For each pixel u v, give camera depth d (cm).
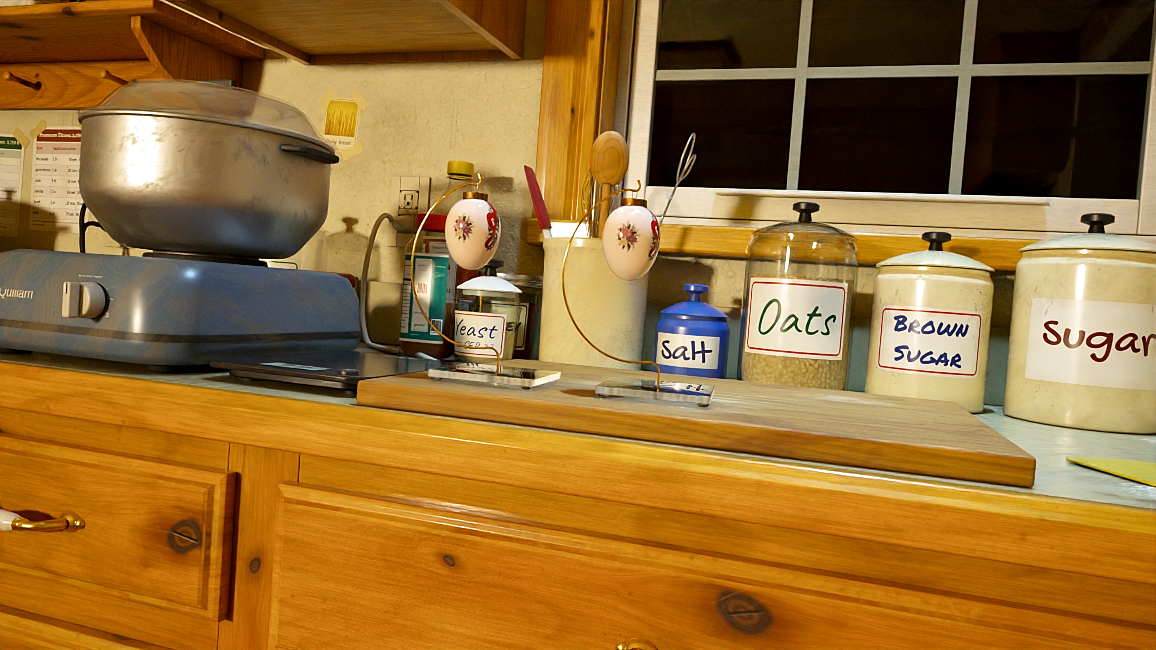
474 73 128.4
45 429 75.1
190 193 80.9
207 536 67.2
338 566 62.9
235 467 68.4
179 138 80.4
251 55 139.0
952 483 50.6
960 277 90.0
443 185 130.3
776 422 57.7
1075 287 84.7
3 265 78.9
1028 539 47.7
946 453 52.0
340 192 136.3
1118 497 50.0
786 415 62.0
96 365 77.4
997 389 103.7
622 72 128.3
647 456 55.3
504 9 118.1
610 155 97.4
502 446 58.2
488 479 58.6
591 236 117.8
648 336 118.0
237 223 84.3
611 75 125.2
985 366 92.4
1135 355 83.0
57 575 72.9
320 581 63.5
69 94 152.5
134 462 70.1
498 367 70.2
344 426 62.3
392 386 63.6
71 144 154.9
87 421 73.5
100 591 71.4
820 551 53.6
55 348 76.2
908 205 115.7
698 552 55.3
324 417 63.1
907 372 91.5
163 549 68.3
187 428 67.1
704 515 53.8
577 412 59.2
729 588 53.5
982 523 48.5
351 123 135.5
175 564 67.9
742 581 53.5
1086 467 60.5
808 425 57.3
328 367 73.9
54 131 156.3
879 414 67.2
